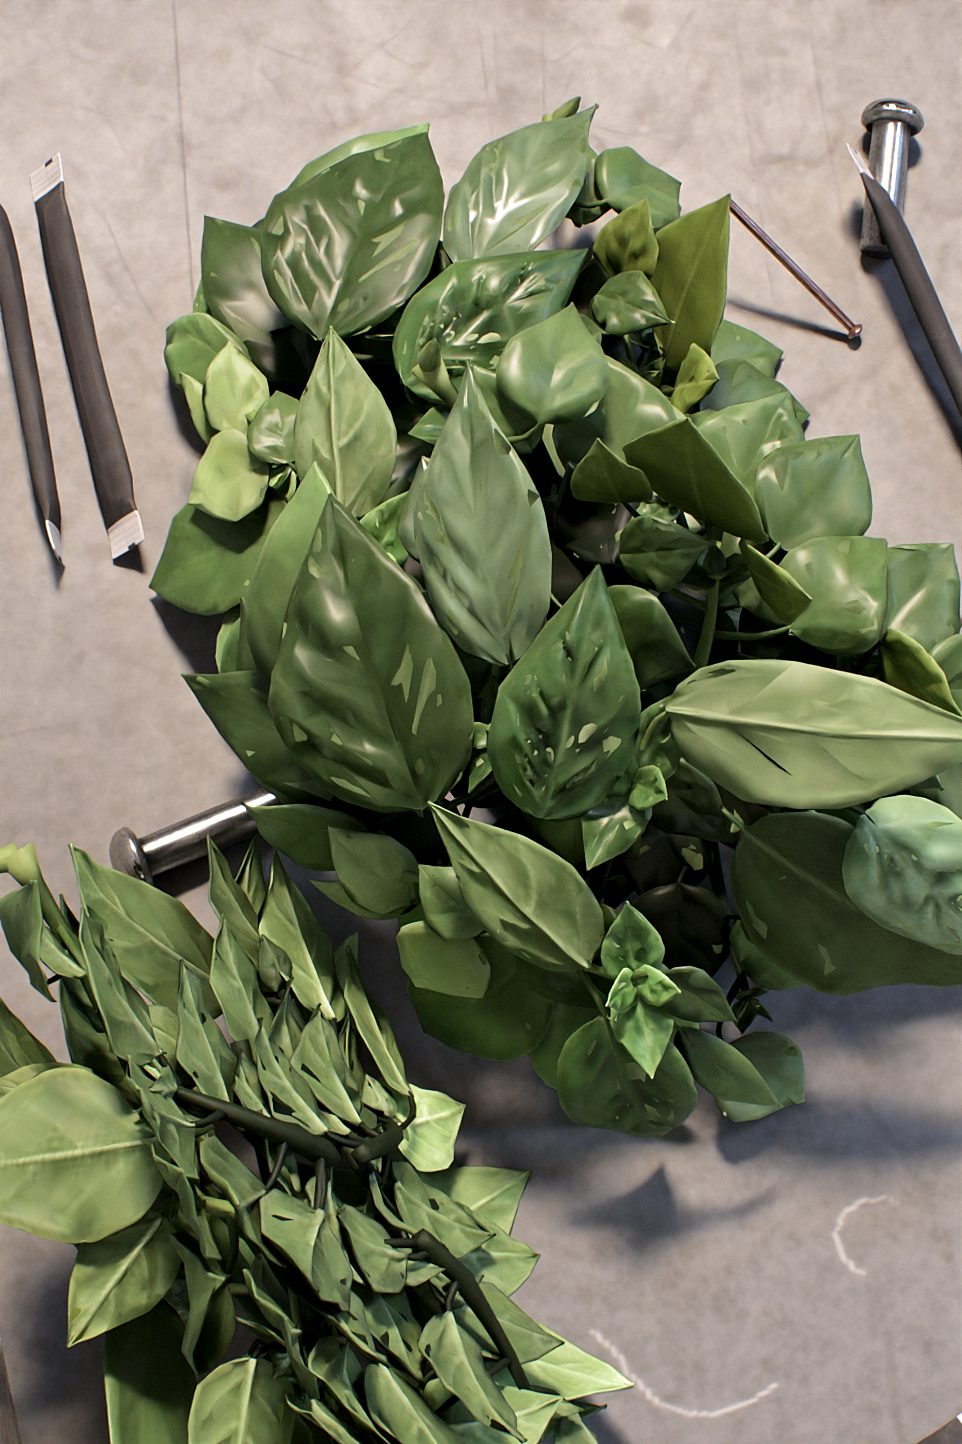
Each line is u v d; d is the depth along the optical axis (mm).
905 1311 701
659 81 797
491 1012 687
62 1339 698
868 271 781
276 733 684
